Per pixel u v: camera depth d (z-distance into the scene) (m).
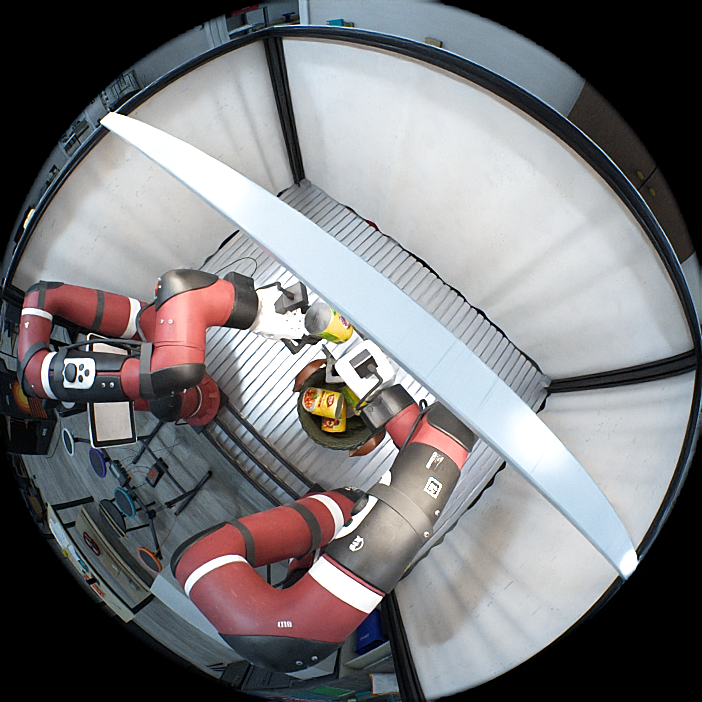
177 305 0.359
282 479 0.945
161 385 0.340
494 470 0.938
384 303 0.168
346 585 0.212
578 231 0.460
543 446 0.152
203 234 0.965
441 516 0.909
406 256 1.092
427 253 1.027
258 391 1.003
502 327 1.020
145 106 0.364
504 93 0.290
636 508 0.275
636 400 0.494
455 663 0.295
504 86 0.274
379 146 0.707
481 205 0.640
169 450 1.765
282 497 0.921
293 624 0.177
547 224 0.521
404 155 0.672
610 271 0.449
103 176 0.432
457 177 0.615
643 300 0.394
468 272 0.918
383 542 0.243
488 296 0.932
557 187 0.419
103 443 0.424
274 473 0.932
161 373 0.335
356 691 0.617
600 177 0.306
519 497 0.736
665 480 0.219
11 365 1.834
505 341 1.030
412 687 0.236
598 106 0.233
